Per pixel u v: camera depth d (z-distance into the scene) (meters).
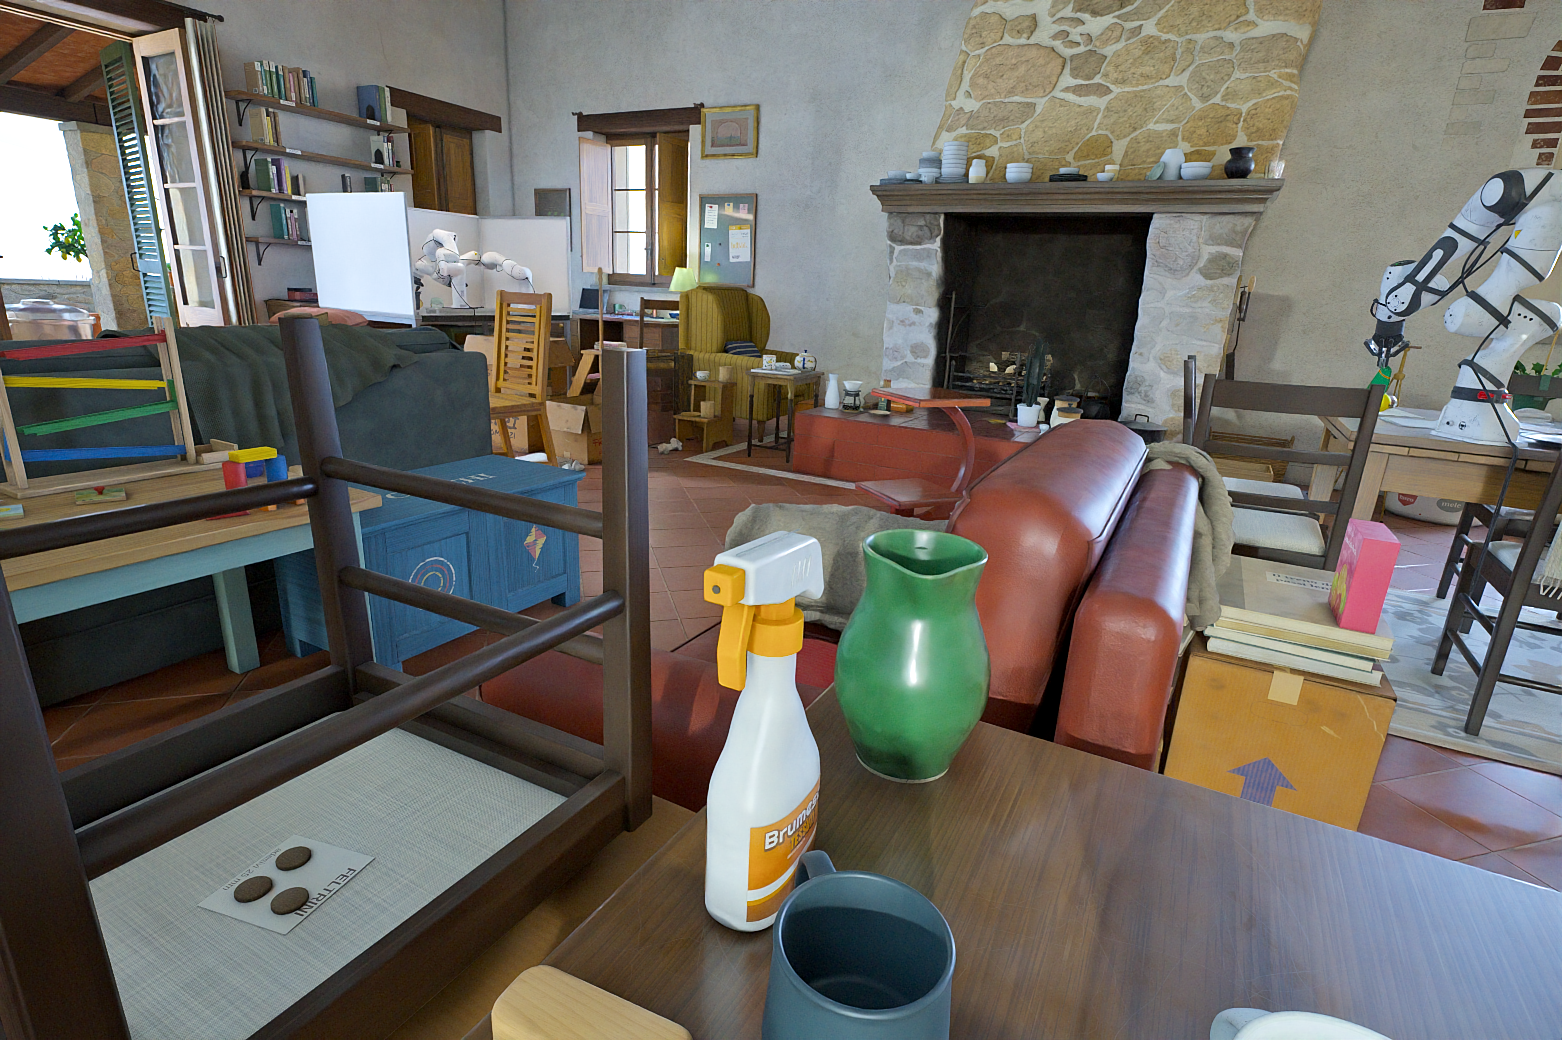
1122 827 0.543
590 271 7.344
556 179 7.506
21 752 0.311
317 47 5.963
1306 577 1.700
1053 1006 0.402
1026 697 0.767
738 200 6.628
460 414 2.775
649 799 0.728
